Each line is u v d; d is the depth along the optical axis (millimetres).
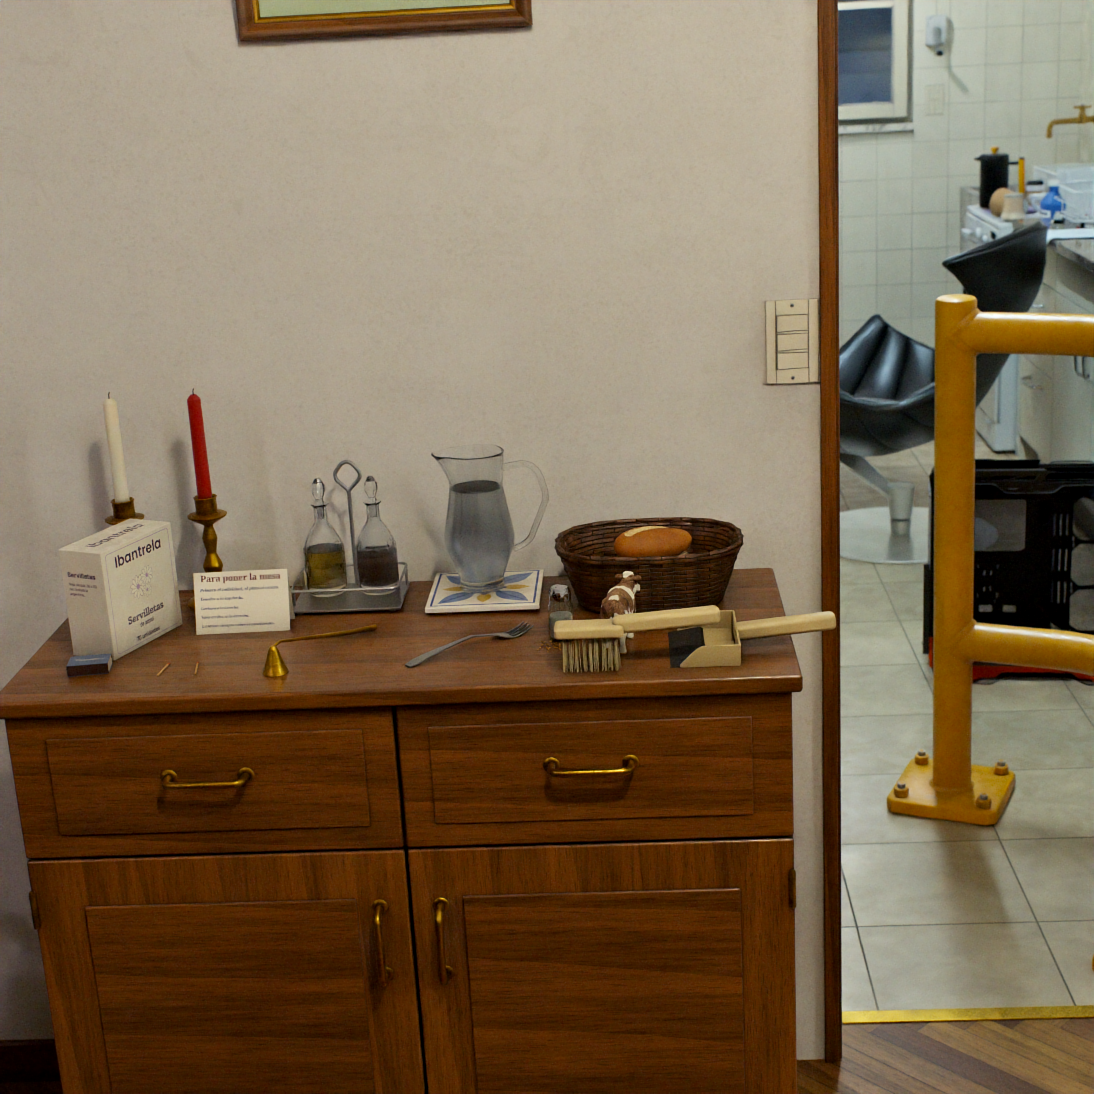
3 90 2401
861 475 5466
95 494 2570
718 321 2458
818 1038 2795
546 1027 2299
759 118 2373
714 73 2358
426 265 2450
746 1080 2316
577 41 2352
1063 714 4086
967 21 7166
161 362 2506
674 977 2270
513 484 2540
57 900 2276
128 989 2307
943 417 3417
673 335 2466
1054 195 5999
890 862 3432
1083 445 5202
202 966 2292
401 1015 2307
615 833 2216
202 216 2442
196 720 2192
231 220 2442
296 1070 2334
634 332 2467
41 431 2544
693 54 2352
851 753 3938
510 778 2196
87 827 2239
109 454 2451
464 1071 2329
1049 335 3278
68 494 2571
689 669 2164
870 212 7411
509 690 2147
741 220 2415
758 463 2517
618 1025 2294
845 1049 2829
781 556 2557
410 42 2361
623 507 2544
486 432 2519
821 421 2484
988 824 3553
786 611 2582
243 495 2561
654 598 2347
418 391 2505
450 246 2441
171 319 2487
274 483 2554
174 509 2572
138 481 2561
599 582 2347
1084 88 7148
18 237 2461
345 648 2303
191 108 2398
